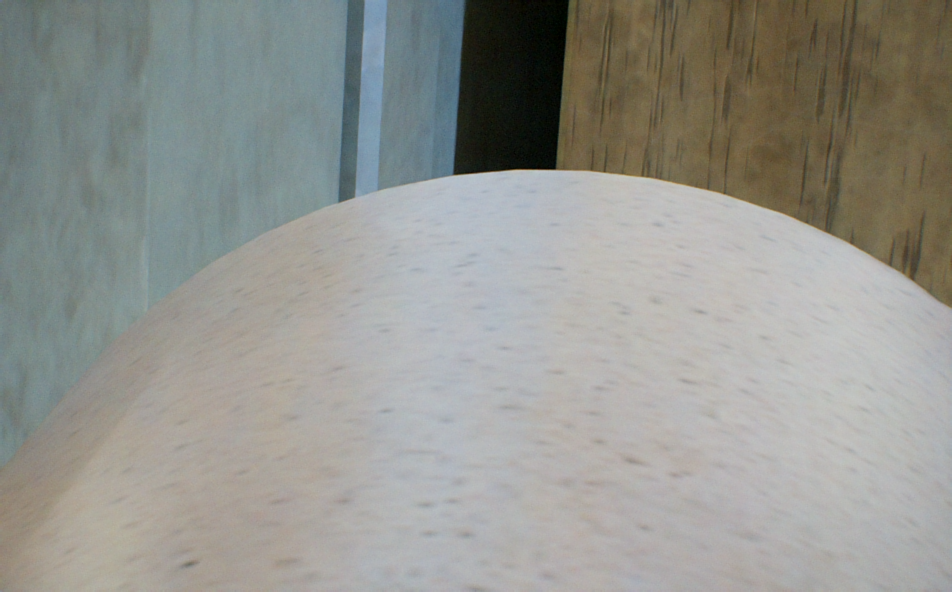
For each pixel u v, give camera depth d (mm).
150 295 385
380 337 114
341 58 433
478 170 503
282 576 87
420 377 108
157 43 372
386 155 443
